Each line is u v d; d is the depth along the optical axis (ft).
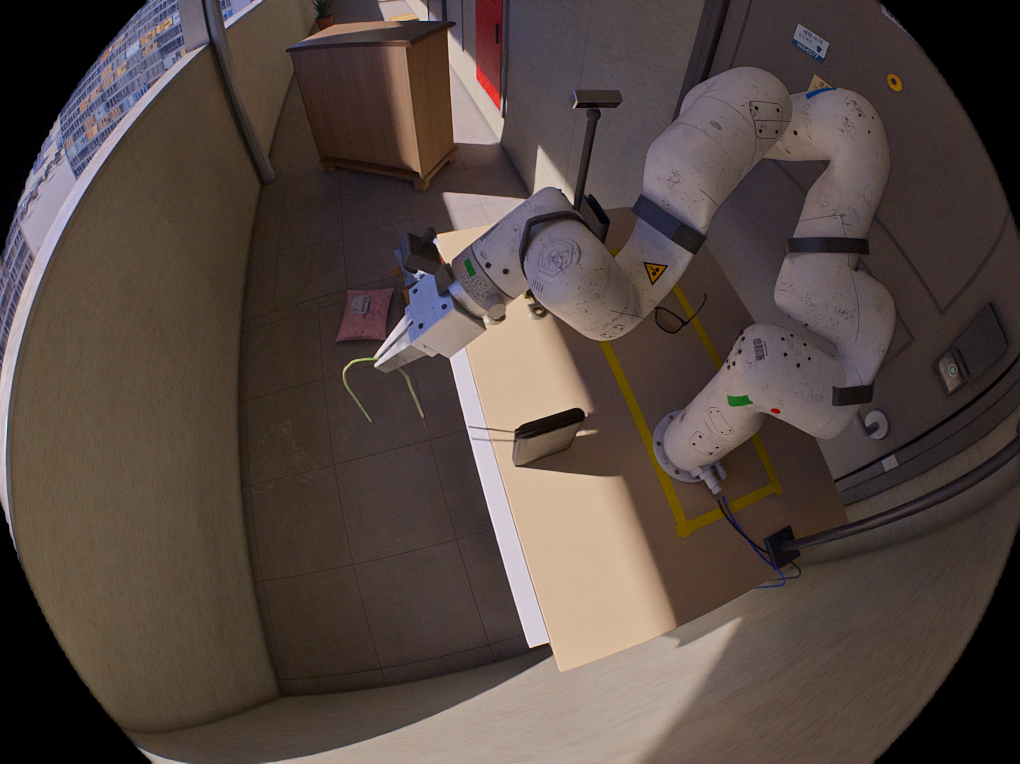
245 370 5.581
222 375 5.007
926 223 1.280
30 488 1.175
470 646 4.082
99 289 2.472
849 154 0.921
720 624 2.474
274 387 5.473
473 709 2.413
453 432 5.288
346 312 5.893
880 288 1.074
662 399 2.284
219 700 2.430
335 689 3.691
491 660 4.013
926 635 0.677
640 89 3.320
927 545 1.370
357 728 2.255
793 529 1.927
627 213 3.017
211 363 4.742
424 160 6.996
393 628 4.126
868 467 2.038
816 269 1.131
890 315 1.050
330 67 5.436
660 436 2.143
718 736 1.025
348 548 4.532
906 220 1.416
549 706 2.106
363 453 5.101
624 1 2.836
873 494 1.999
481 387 2.280
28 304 1.386
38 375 1.518
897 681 0.590
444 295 1.376
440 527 4.723
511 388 2.284
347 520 4.691
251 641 3.561
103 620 1.512
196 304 4.538
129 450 2.677
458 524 4.750
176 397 3.726
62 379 1.855
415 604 4.280
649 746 1.180
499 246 1.258
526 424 1.740
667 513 1.983
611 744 1.322
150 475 2.916
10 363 1.151
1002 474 0.887
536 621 1.738
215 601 3.253
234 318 5.739
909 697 0.430
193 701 2.055
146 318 3.316
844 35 1.146
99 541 1.889
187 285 4.331
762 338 1.279
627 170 4.117
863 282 1.078
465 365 2.352
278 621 4.011
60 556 1.311
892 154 1.325
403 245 1.230
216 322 5.083
